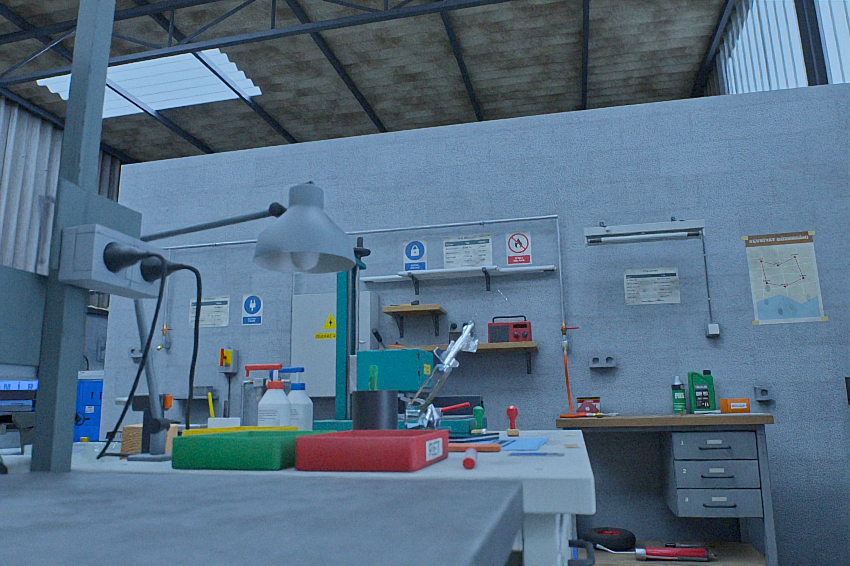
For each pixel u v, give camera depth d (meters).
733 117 3.561
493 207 3.792
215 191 4.269
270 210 0.925
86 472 0.782
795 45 4.364
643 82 7.042
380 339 3.316
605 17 5.826
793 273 3.333
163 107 7.435
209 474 0.743
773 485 3.169
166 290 4.145
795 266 3.337
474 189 3.841
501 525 0.433
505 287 3.684
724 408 3.010
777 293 3.333
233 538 0.360
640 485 3.317
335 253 0.860
